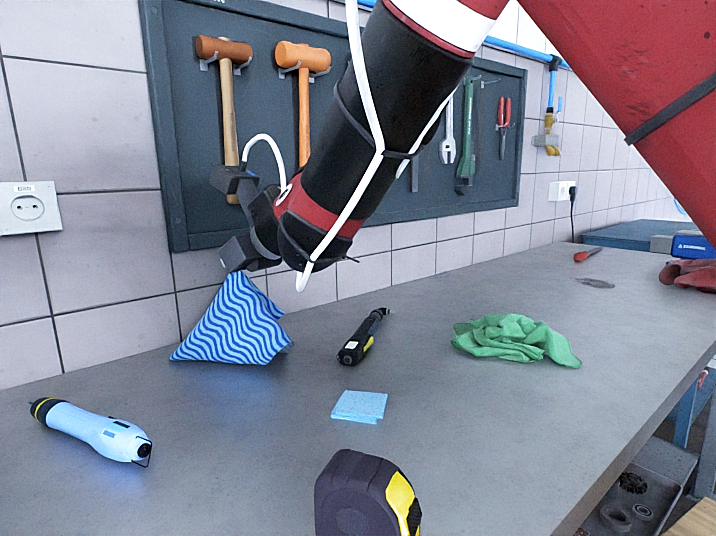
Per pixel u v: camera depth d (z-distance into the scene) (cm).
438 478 46.6
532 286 119.3
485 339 76.7
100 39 69.5
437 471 47.7
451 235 139.7
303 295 104.8
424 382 67.4
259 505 43.3
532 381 67.1
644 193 257.7
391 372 70.8
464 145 131.1
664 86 12.5
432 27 31.2
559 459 49.3
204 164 82.2
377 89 34.6
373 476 35.4
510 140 150.1
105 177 73.3
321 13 95.0
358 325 92.0
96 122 71.1
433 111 36.5
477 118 135.7
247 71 84.7
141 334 81.4
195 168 81.3
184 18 75.7
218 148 83.5
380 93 34.6
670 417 178.8
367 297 111.7
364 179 38.8
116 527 40.9
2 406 62.4
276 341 70.6
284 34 88.5
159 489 45.7
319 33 93.7
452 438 53.4
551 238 187.1
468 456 50.1
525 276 130.1
